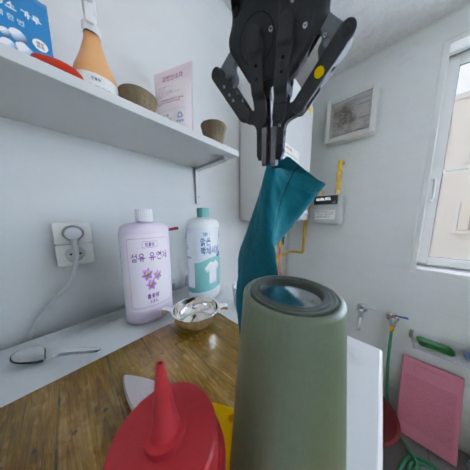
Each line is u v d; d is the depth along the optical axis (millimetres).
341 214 1029
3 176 340
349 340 342
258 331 89
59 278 414
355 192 1054
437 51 781
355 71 995
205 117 690
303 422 80
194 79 638
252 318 93
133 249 366
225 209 827
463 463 810
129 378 248
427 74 808
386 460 821
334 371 81
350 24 111
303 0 117
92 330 376
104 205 467
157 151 506
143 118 339
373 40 861
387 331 1013
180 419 71
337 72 1050
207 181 728
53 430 198
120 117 335
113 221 486
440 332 863
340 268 1157
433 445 845
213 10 673
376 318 1044
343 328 83
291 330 79
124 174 496
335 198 1003
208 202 743
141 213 384
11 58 213
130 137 418
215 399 231
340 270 1158
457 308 816
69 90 264
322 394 80
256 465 93
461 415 842
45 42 293
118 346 329
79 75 287
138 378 248
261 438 90
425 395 885
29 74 234
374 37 847
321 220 1078
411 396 916
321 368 79
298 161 874
